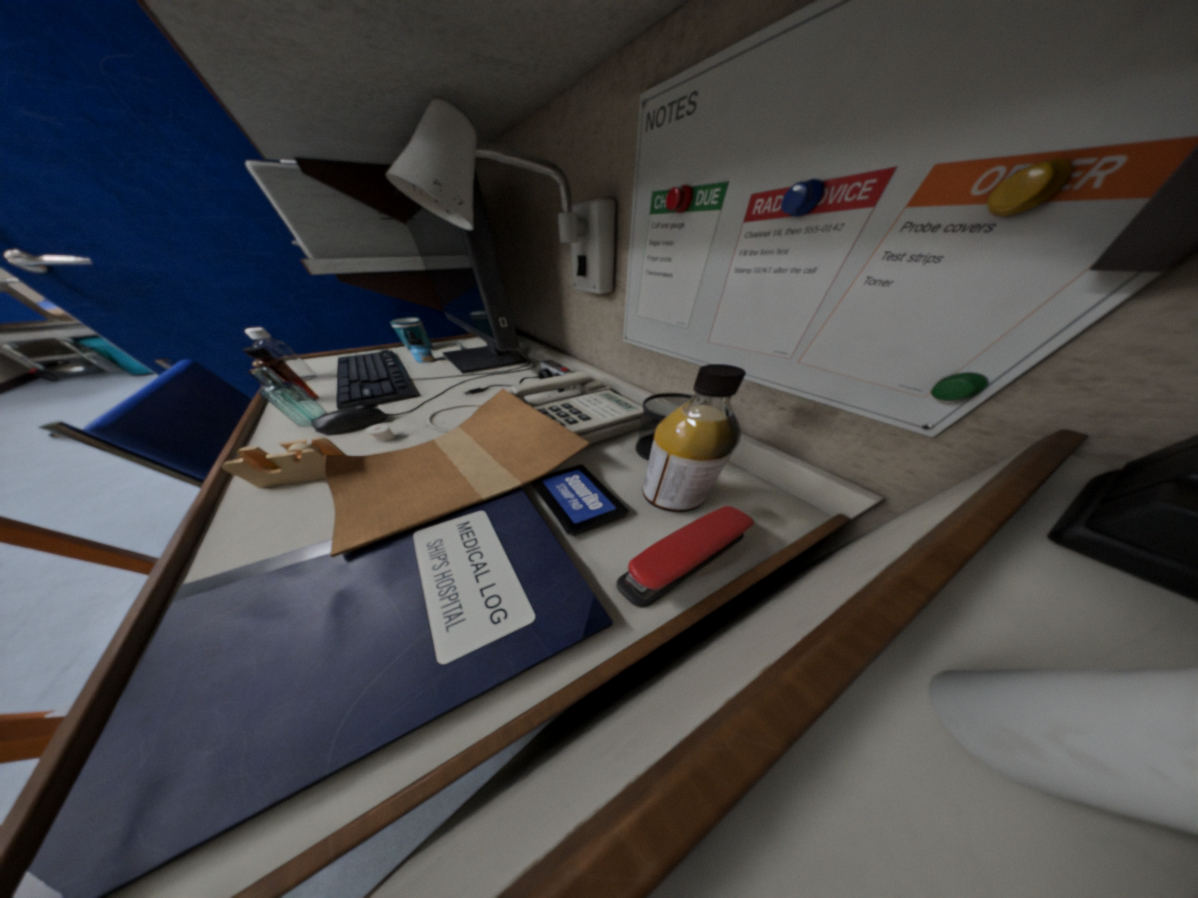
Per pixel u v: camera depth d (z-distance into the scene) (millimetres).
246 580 246
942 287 187
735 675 102
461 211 300
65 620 879
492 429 423
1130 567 111
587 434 410
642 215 334
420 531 286
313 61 280
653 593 237
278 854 142
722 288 301
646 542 288
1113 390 161
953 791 70
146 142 705
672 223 310
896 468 261
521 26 241
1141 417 158
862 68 171
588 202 360
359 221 695
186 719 173
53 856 134
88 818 143
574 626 212
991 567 118
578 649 212
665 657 366
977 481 178
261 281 951
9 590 962
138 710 177
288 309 1027
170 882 136
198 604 230
